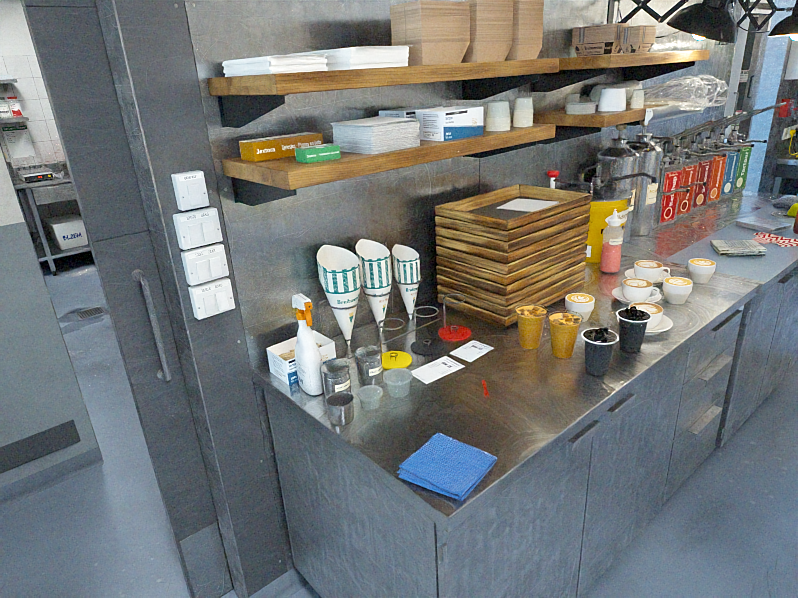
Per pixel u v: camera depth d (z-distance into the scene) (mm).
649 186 2494
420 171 1836
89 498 2443
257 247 1514
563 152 2344
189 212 1350
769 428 2637
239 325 1541
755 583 1878
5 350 2284
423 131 1521
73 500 2437
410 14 1331
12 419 2369
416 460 1174
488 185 2081
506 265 1659
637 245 2458
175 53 1250
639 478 1772
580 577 1658
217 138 1363
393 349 1671
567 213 1795
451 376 1508
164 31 1224
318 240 1640
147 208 1385
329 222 1649
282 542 1867
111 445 2794
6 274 2217
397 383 1489
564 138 2057
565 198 1919
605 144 2546
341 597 1632
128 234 1415
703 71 3006
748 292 1921
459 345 1672
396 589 1330
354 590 1537
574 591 1656
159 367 1559
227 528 1746
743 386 2279
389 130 1334
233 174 1350
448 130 1473
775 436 2580
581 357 1565
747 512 2167
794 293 2436
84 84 1265
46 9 1184
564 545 1514
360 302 1813
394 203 1798
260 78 1120
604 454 1531
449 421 1317
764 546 2015
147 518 2312
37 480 2499
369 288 1677
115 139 1336
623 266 2223
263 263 1539
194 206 1340
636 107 2066
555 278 1851
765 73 3852
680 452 1988
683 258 2267
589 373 1483
